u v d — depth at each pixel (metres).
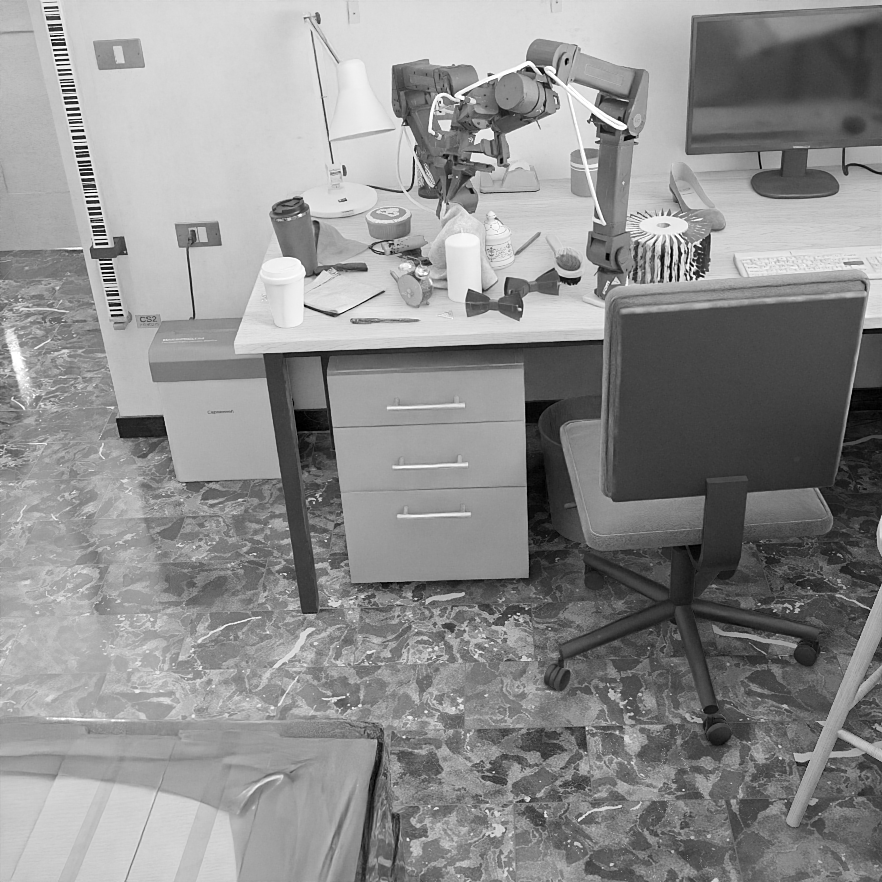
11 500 3.379
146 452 3.551
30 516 3.307
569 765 2.442
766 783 2.373
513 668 2.690
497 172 3.181
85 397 3.854
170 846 1.699
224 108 3.113
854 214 2.830
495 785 2.410
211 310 3.412
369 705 2.619
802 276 1.984
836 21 2.767
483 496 2.770
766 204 2.914
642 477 2.167
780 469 2.171
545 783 2.407
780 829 2.278
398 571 2.889
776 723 2.505
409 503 2.786
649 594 2.705
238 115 3.121
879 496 3.151
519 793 2.389
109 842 1.711
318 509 3.253
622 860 2.241
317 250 2.772
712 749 2.455
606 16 2.969
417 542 2.843
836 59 2.811
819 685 2.589
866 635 2.037
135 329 3.449
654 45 3.002
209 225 3.274
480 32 2.997
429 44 3.015
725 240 2.748
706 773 2.404
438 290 2.616
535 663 2.699
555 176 3.182
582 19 2.974
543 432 3.047
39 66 4.526
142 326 3.441
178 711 2.638
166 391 3.251
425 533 2.829
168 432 3.323
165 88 3.090
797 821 2.269
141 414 3.595
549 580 2.942
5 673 2.776
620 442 2.118
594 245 2.438
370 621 2.853
